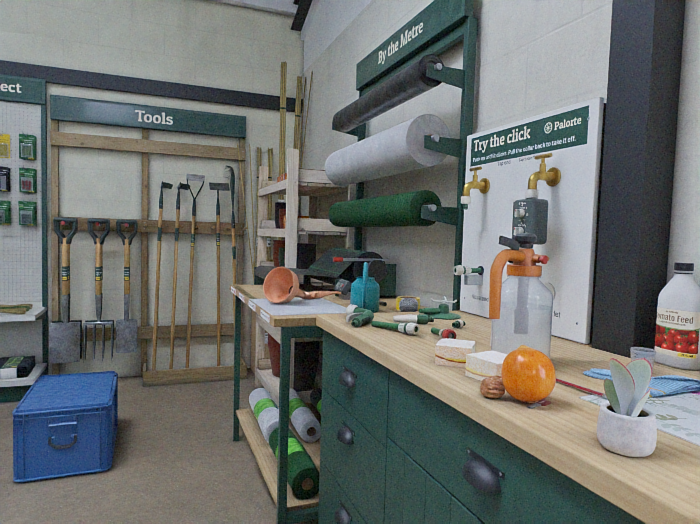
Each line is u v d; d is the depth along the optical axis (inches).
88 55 143.86
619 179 48.09
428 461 40.19
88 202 146.32
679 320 42.99
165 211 154.05
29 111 138.76
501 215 64.48
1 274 138.90
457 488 36.32
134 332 145.13
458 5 75.25
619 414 25.16
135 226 143.55
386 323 56.80
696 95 45.22
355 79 122.93
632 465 24.09
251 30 159.73
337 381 60.34
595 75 55.65
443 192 84.92
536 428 28.44
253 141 162.24
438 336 53.92
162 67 151.08
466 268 66.91
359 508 53.60
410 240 95.80
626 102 47.43
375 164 86.74
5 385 126.15
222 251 161.00
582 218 52.23
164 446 104.76
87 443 91.90
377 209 86.68
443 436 38.13
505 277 63.66
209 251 159.54
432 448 39.63
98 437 92.53
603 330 49.69
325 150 144.37
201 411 125.60
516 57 67.91
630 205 46.96
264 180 142.33
